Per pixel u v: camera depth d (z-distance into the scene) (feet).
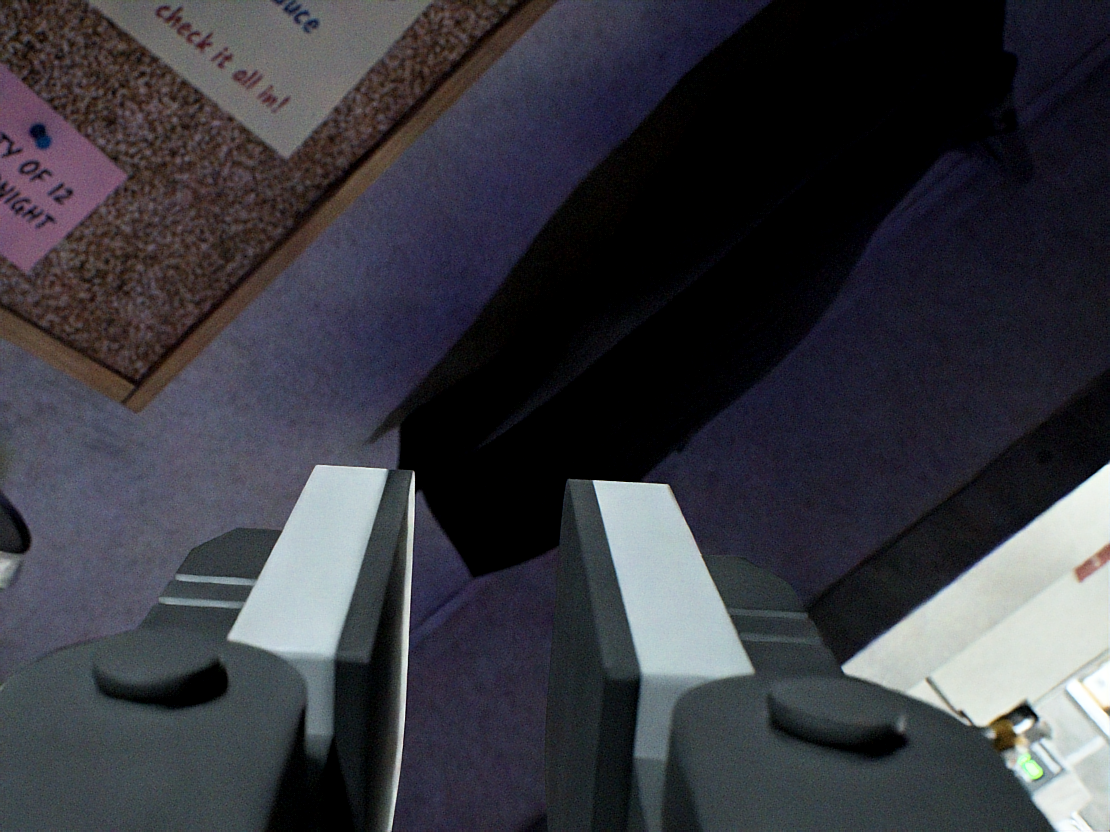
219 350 2.618
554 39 2.418
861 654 3.061
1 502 2.348
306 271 2.566
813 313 2.743
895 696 0.173
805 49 2.496
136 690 0.171
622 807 0.206
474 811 3.482
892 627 3.030
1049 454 2.950
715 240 2.516
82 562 2.894
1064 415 2.958
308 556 0.244
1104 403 2.920
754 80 2.484
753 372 2.758
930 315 3.196
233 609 0.256
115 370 2.490
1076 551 3.169
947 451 3.085
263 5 2.077
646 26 2.487
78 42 1.995
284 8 2.096
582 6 2.391
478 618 3.628
